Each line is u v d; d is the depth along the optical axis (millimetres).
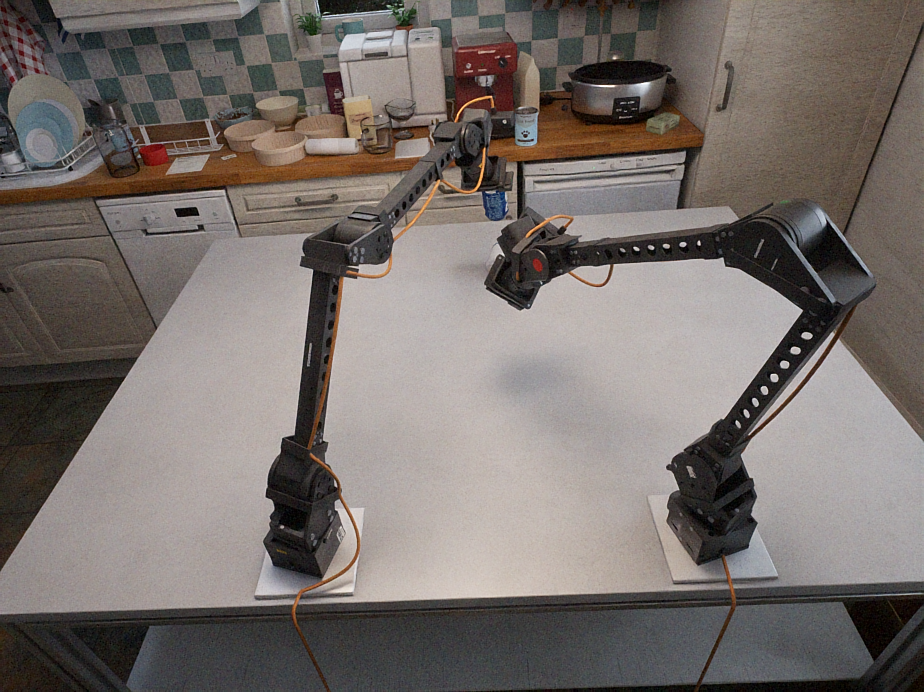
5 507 2080
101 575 1012
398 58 2020
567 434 1186
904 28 1766
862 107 1909
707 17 1861
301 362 1427
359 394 1323
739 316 1444
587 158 2005
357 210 971
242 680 1338
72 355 2437
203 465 1191
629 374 1310
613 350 1378
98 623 1008
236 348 1490
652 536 995
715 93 1867
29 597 989
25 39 2167
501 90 2031
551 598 933
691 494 912
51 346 2405
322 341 884
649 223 1841
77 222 2069
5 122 2228
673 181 2053
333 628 1417
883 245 2025
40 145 2043
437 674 1318
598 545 989
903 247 1935
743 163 2015
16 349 2411
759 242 643
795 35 1769
